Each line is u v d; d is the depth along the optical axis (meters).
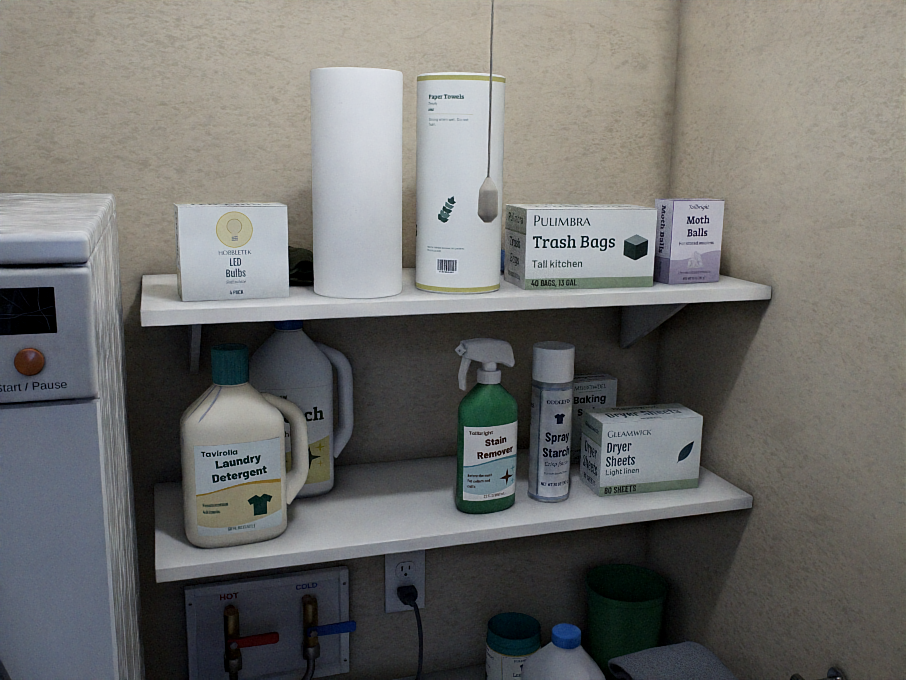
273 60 1.311
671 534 1.602
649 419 1.354
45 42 1.216
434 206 1.171
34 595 0.695
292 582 1.468
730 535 1.433
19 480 0.675
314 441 1.315
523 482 1.409
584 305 1.213
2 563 0.683
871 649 1.153
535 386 1.309
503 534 1.246
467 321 1.488
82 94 1.243
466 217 1.165
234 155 1.321
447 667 1.611
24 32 1.206
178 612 1.435
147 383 1.348
